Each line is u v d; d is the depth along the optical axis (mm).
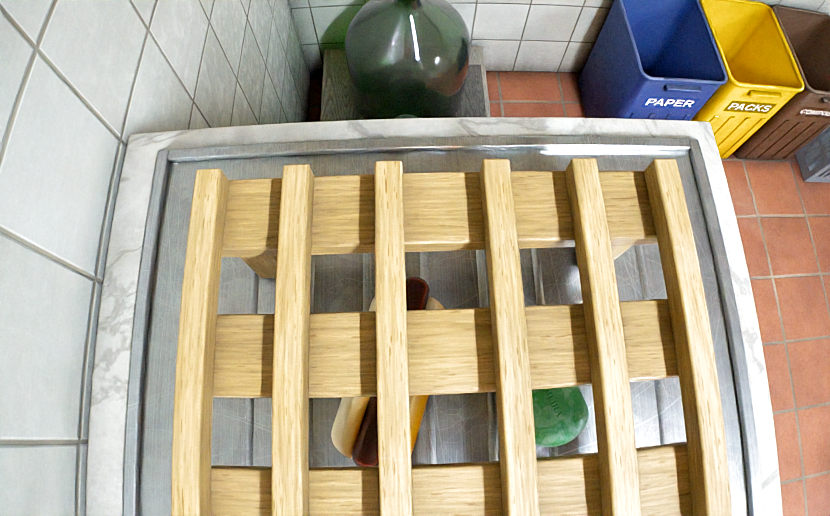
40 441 340
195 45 676
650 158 490
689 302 302
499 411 289
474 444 403
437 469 288
